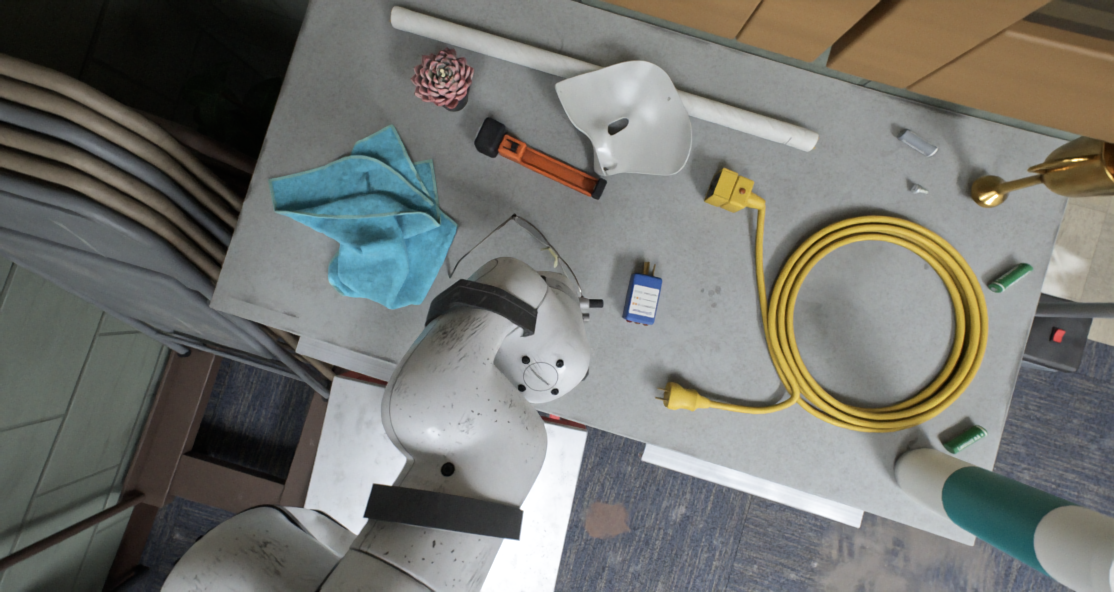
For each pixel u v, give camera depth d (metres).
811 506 0.621
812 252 0.579
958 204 0.597
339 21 0.611
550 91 0.606
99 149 0.532
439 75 0.546
